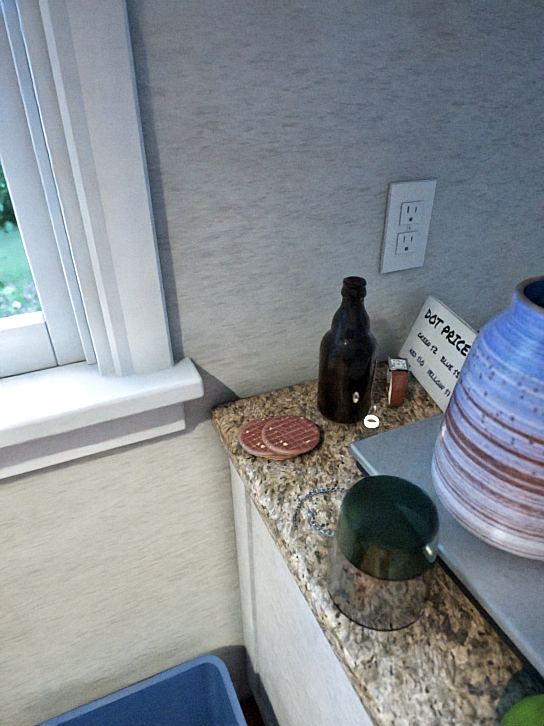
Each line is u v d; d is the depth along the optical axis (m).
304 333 0.621
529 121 0.604
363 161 0.534
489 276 0.718
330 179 0.528
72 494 0.592
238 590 0.852
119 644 0.786
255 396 0.625
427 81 0.517
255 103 0.454
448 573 0.382
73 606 0.694
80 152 0.402
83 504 0.607
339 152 0.516
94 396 0.494
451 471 0.369
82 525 0.624
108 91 0.385
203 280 0.524
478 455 0.338
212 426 0.634
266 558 0.635
